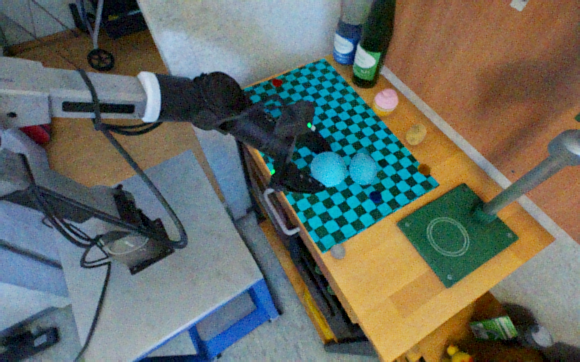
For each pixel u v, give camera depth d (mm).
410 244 595
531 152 563
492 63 555
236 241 615
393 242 597
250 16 742
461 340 782
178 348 1297
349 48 792
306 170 684
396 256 583
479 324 758
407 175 677
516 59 516
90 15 2314
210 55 769
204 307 551
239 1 699
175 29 666
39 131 1768
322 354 1286
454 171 683
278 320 1353
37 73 279
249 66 860
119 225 428
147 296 561
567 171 521
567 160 325
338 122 757
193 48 731
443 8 594
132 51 2325
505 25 508
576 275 603
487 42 547
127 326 535
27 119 275
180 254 601
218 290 566
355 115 769
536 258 668
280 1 752
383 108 741
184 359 875
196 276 579
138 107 334
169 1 616
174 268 587
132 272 579
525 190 496
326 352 1289
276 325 1343
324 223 617
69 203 362
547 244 596
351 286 554
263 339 1315
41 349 1273
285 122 402
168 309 549
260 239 1548
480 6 531
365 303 539
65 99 285
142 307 551
